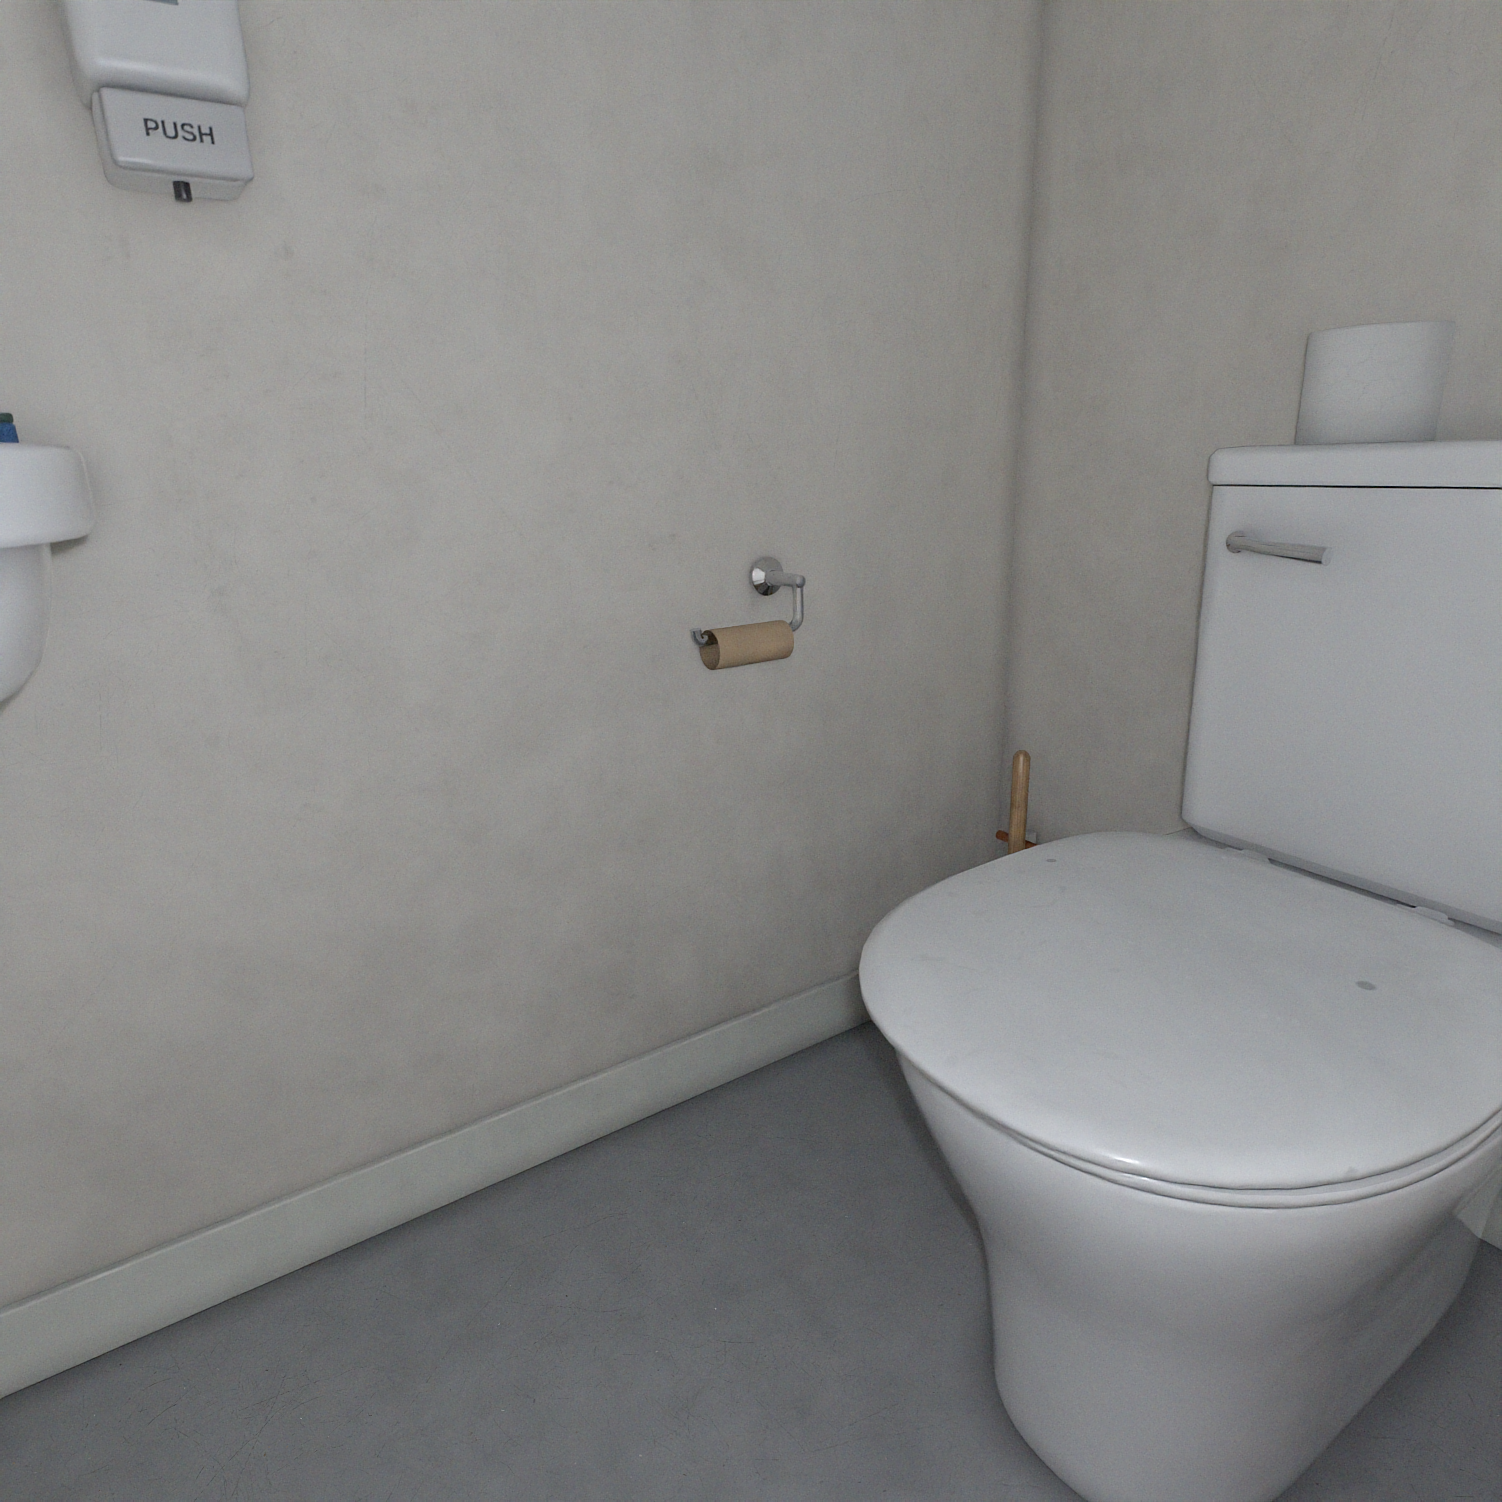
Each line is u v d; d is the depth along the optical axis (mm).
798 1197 1099
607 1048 1191
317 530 872
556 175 914
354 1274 1013
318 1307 975
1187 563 1161
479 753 1008
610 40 912
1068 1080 572
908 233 1152
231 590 846
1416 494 787
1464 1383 861
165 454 796
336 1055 1000
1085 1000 648
